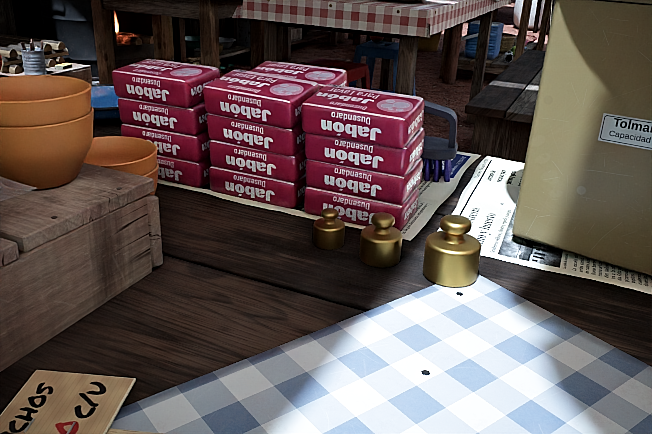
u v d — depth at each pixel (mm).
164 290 469
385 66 3702
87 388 354
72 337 411
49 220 396
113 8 2605
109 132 824
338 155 568
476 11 2740
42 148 415
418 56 5654
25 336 388
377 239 508
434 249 485
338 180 579
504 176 731
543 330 441
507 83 2529
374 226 530
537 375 394
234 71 632
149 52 3526
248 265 510
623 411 367
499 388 381
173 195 637
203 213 600
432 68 5158
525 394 377
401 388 377
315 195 594
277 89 587
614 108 482
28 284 381
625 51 466
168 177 666
